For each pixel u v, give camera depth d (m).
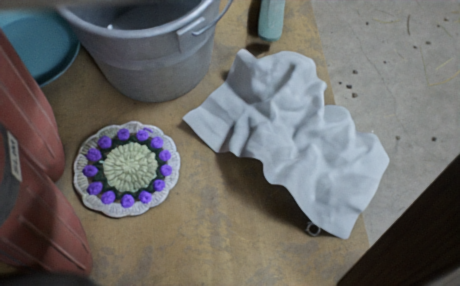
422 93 0.867
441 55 0.898
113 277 0.576
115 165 0.629
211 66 0.690
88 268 0.540
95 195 0.616
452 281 0.316
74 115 0.660
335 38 0.914
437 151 0.823
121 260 0.584
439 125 0.842
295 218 0.603
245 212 0.607
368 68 0.888
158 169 0.625
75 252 0.466
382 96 0.865
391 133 0.837
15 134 0.474
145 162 0.629
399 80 0.878
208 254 0.587
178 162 0.628
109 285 0.573
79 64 0.692
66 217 0.444
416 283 0.338
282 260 0.583
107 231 0.598
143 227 0.600
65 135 0.649
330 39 0.913
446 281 0.312
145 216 0.605
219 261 0.583
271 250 0.588
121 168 0.627
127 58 0.555
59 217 0.420
